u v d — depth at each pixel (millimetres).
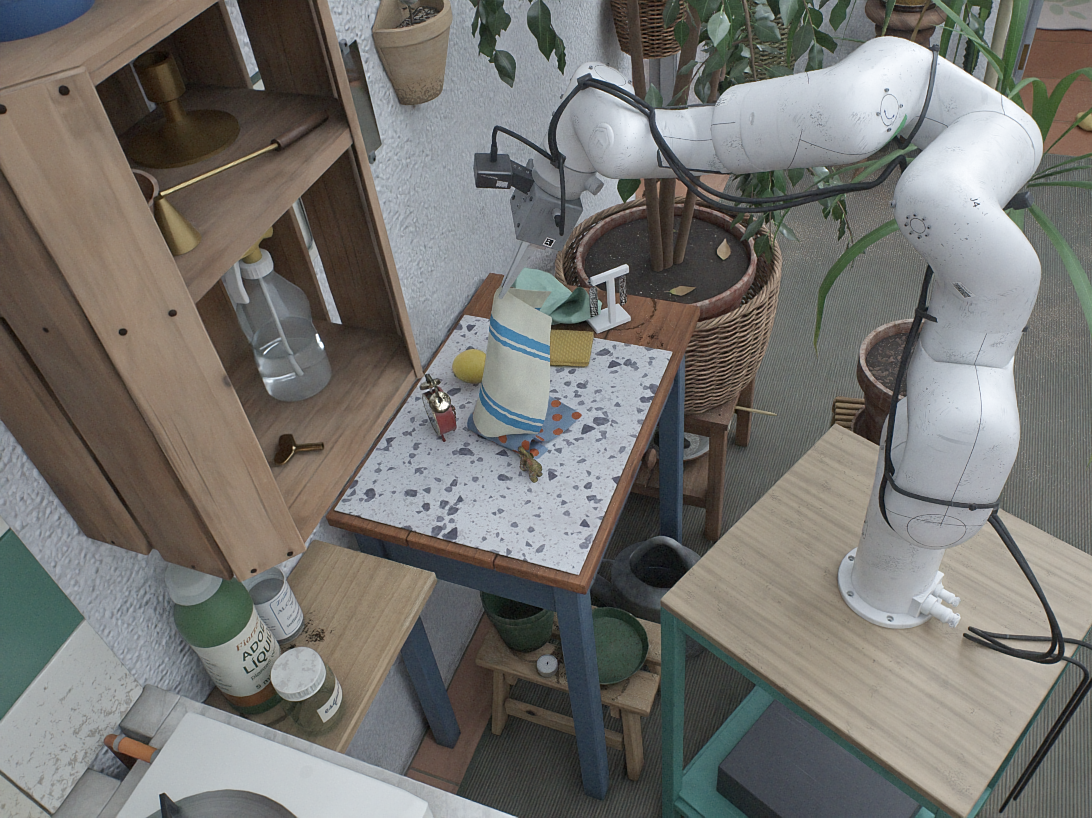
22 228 591
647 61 3135
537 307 1312
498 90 1624
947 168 752
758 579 1199
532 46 1726
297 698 1053
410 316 1485
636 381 1461
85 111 561
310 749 978
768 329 1852
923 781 1000
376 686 1163
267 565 871
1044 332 2547
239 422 756
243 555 847
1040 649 1094
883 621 1128
